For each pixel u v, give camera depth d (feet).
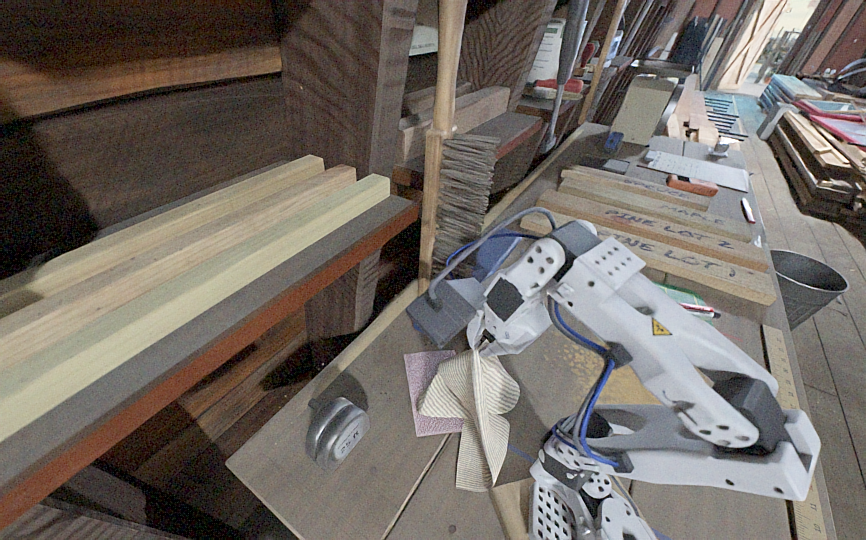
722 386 0.613
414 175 1.247
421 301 0.749
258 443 1.332
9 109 0.669
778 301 2.011
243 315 0.675
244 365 1.921
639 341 0.602
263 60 1.062
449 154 0.973
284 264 0.804
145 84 0.843
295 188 0.975
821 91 14.532
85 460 0.506
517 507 1.123
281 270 0.787
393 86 0.984
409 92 1.805
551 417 1.433
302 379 2.730
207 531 2.016
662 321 0.625
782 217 8.686
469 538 1.105
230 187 0.977
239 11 0.927
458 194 1.026
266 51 1.054
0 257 0.784
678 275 2.168
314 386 1.533
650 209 2.731
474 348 1.154
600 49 3.448
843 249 7.574
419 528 1.125
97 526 0.937
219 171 1.148
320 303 1.923
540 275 0.709
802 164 9.820
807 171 9.366
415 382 1.546
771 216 8.710
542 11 1.610
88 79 0.747
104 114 0.810
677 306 0.658
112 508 1.041
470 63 1.930
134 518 1.136
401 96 1.043
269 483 1.223
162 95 0.921
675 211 2.715
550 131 1.934
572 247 0.676
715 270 2.118
